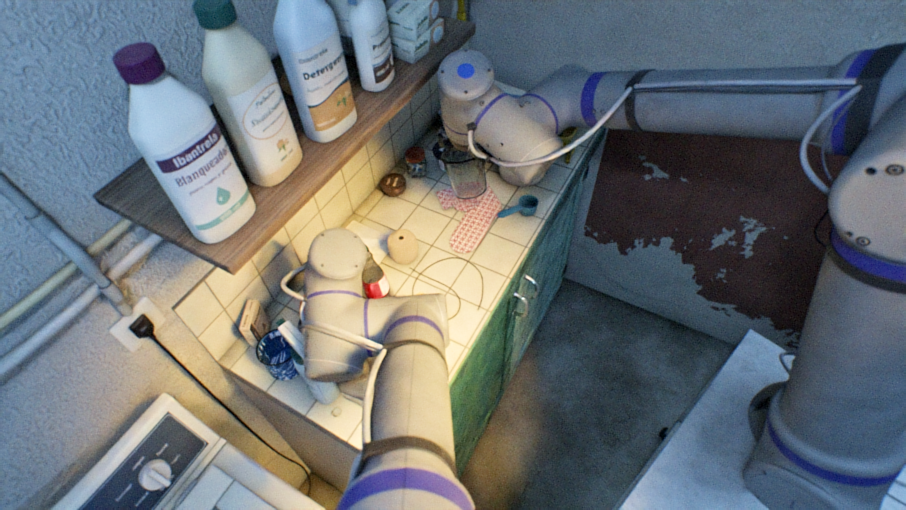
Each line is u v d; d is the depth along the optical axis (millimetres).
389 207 1459
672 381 2004
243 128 689
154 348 1015
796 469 819
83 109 736
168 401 959
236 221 713
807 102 657
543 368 2067
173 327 1040
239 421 1324
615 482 1785
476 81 885
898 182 481
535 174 912
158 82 558
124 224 835
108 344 917
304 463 1794
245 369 1163
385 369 672
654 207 1806
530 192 1465
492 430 1923
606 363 2067
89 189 786
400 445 496
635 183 1775
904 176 476
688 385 1990
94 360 903
